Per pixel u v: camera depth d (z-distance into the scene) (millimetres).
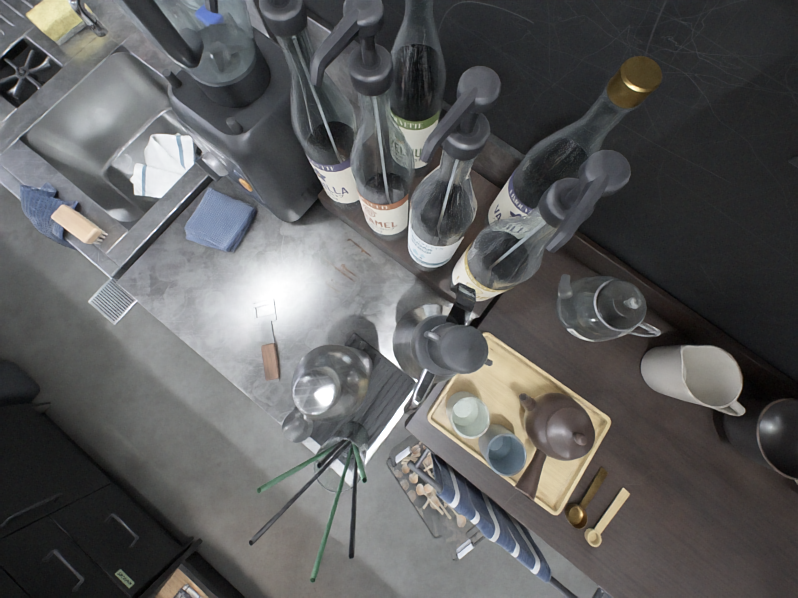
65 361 1298
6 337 1312
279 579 1171
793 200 256
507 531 463
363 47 183
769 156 242
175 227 512
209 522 1201
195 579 1064
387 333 486
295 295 495
